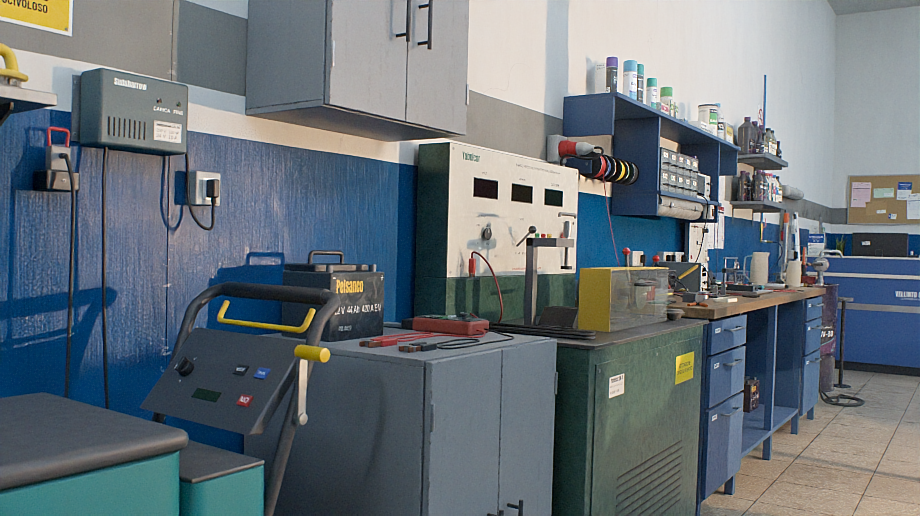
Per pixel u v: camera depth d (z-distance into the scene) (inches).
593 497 87.00
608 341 88.42
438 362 65.91
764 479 150.10
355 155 92.42
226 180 77.00
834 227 370.69
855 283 292.13
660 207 150.16
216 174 73.84
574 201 127.44
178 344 64.52
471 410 70.36
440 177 98.92
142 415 70.05
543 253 119.28
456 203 99.67
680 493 112.31
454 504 68.62
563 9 134.83
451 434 67.86
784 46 277.28
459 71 88.73
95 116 62.48
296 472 74.46
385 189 97.17
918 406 224.87
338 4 72.19
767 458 164.00
